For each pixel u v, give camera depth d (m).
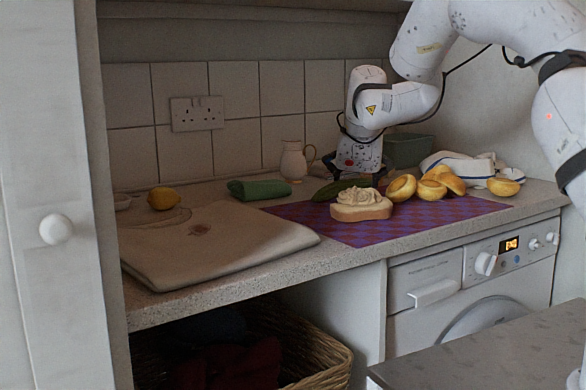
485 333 0.828
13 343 0.548
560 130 0.537
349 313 1.077
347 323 1.087
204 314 1.111
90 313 0.582
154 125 1.332
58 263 0.553
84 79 0.551
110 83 1.248
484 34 0.661
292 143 1.367
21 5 0.486
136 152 1.314
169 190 1.149
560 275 1.387
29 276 0.538
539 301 1.364
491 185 1.206
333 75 1.608
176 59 1.338
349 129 1.125
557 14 0.594
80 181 0.550
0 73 0.488
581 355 0.751
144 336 1.180
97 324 0.589
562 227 1.363
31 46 0.499
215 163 1.441
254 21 1.439
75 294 0.569
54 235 0.518
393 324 1.057
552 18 0.595
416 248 0.977
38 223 0.534
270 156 1.536
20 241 0.527
